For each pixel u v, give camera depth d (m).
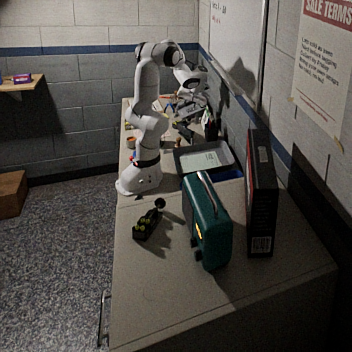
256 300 0.784
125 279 0.809
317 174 0.990
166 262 0.864
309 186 1.039
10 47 2.152
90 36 2.339
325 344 0.969
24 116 2.301
